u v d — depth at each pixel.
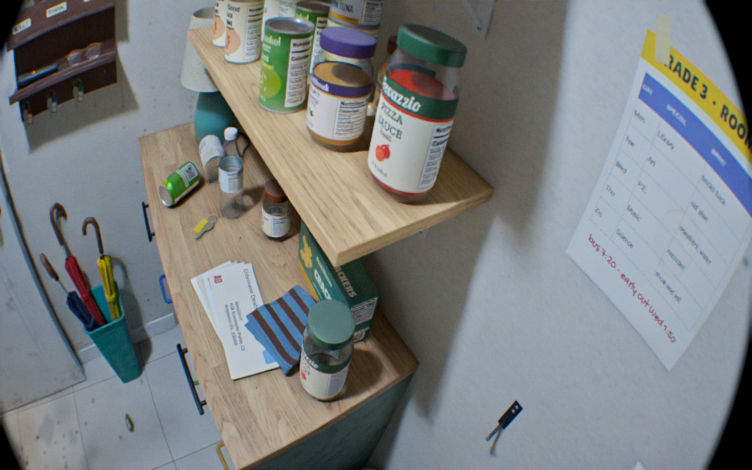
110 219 1.159
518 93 0.439
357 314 0.695
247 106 0.526
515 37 0.416
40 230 0.934
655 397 0.332
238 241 0.874
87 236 1.113
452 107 0.375
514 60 0.429
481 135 0.509
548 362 0.488
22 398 1.013
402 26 0.360
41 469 0.894
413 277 0.714
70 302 0.945
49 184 0.894
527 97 0.429
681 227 0.284
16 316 0.873
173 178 0.875
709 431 0.246
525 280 0.500
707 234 0.252
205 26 0.786
